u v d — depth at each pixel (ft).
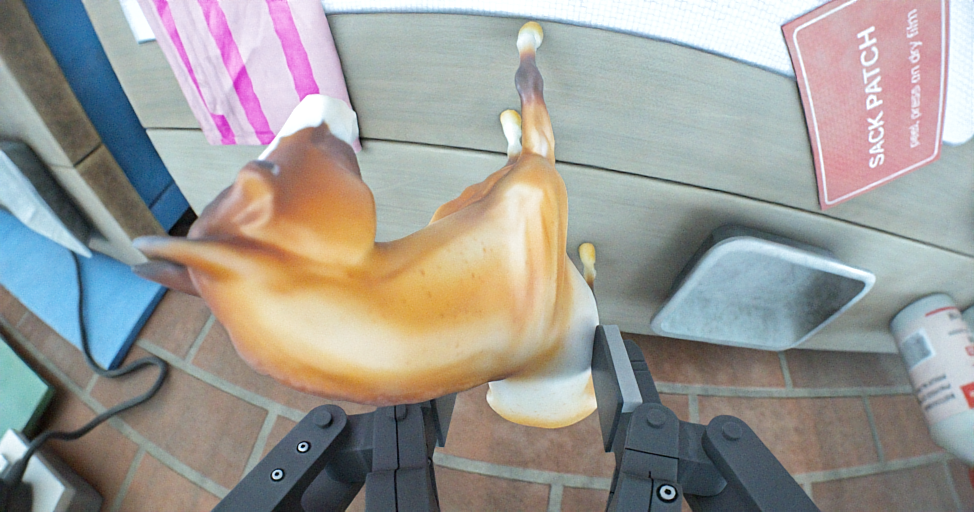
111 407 0.720
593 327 0.391
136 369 0.823
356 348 0.168
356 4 0.469
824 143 0.464
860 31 0.320
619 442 0.266
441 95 0.575
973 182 0.394
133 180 0.928
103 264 1.035
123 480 0.592
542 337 0.303
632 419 0.245
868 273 0.516
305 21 0.465
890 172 0.452
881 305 0.728
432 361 0.209
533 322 0.288
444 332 0.216
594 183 0.652
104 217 0.792
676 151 0.565
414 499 0.178
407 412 0.264
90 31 0.632
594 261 0.764
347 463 0.247
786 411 0.830
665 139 0.554
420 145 0.666
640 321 0.968
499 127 0.603
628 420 0.262
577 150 0.607
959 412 0.450
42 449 0.522
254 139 0.700
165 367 0.832
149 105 0.675
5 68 0.388
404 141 0.672
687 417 0.850
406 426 0.250
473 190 0.345
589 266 0.751
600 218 0.713
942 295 0.619
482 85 0.550
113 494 0.558
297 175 0.170
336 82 0.556
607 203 0.681
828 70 0.379
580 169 0.637
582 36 0.462
